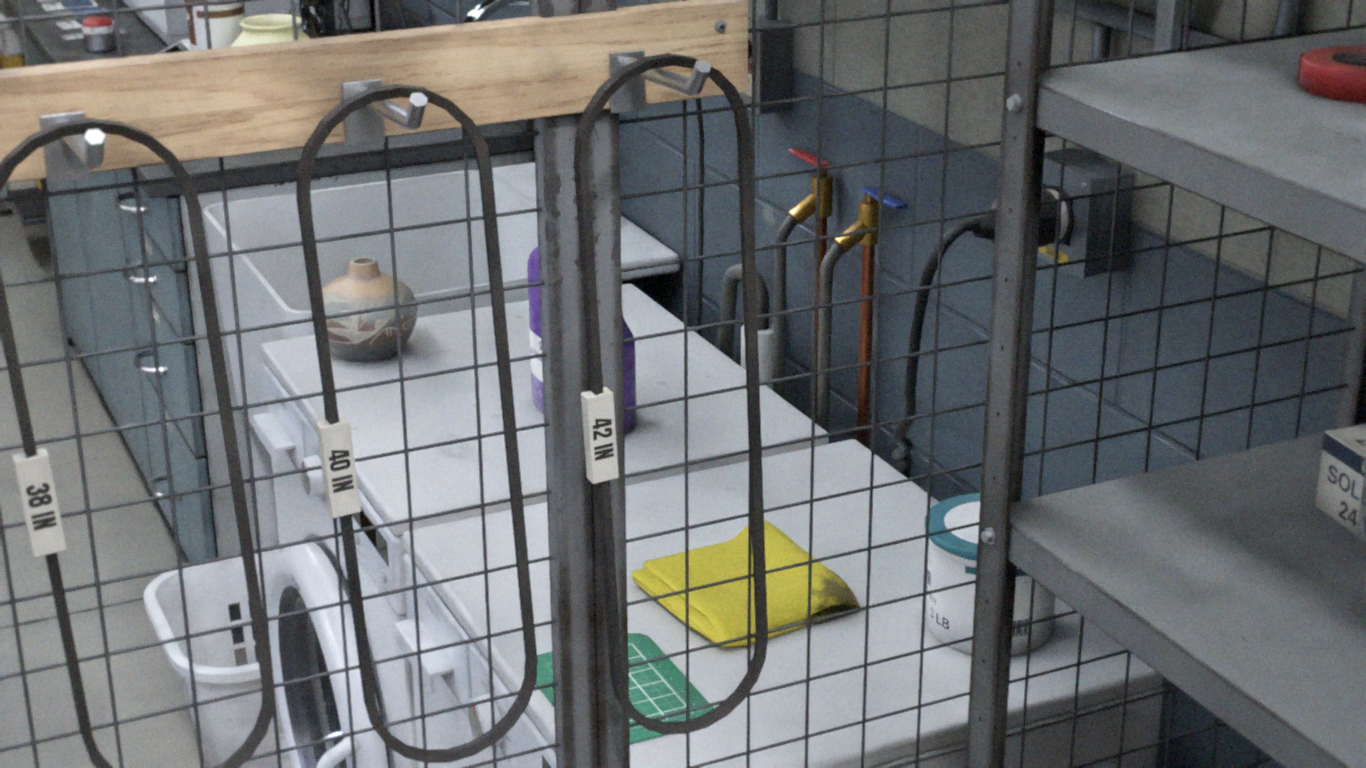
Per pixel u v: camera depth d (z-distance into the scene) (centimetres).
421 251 343.6
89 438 451.1
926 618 201.7
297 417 257.4
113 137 113.0
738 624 196.9
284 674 276.8
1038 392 151.3
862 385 251.7
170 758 332.1
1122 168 199.8
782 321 257.4
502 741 197.3
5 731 340.1
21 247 573.8
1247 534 141.8
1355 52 130.4
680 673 191.5
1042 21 133.2
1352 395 165.0
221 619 340.3
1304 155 115.4
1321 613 131.3
